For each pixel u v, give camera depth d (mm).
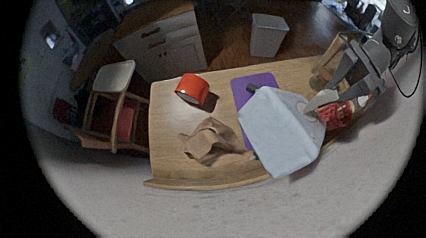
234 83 427
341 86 392
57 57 534
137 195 121
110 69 552
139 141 945
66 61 734
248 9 2240
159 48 934
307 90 399
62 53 658
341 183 55
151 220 54
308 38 1730
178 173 265
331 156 159
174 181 240
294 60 482
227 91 415
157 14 770
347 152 122
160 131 340
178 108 386
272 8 2313
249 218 75
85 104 836
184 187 202
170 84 438
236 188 199
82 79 515
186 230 50
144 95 1247
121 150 852
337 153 152
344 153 128
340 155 134
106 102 1179
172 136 333
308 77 431
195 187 204
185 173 267
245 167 277
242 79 435
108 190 84
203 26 1912
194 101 386
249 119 125
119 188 119
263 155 99
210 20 2012
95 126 955
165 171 265
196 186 207
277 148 89
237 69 464
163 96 411
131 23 761
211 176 264
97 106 1037
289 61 480
